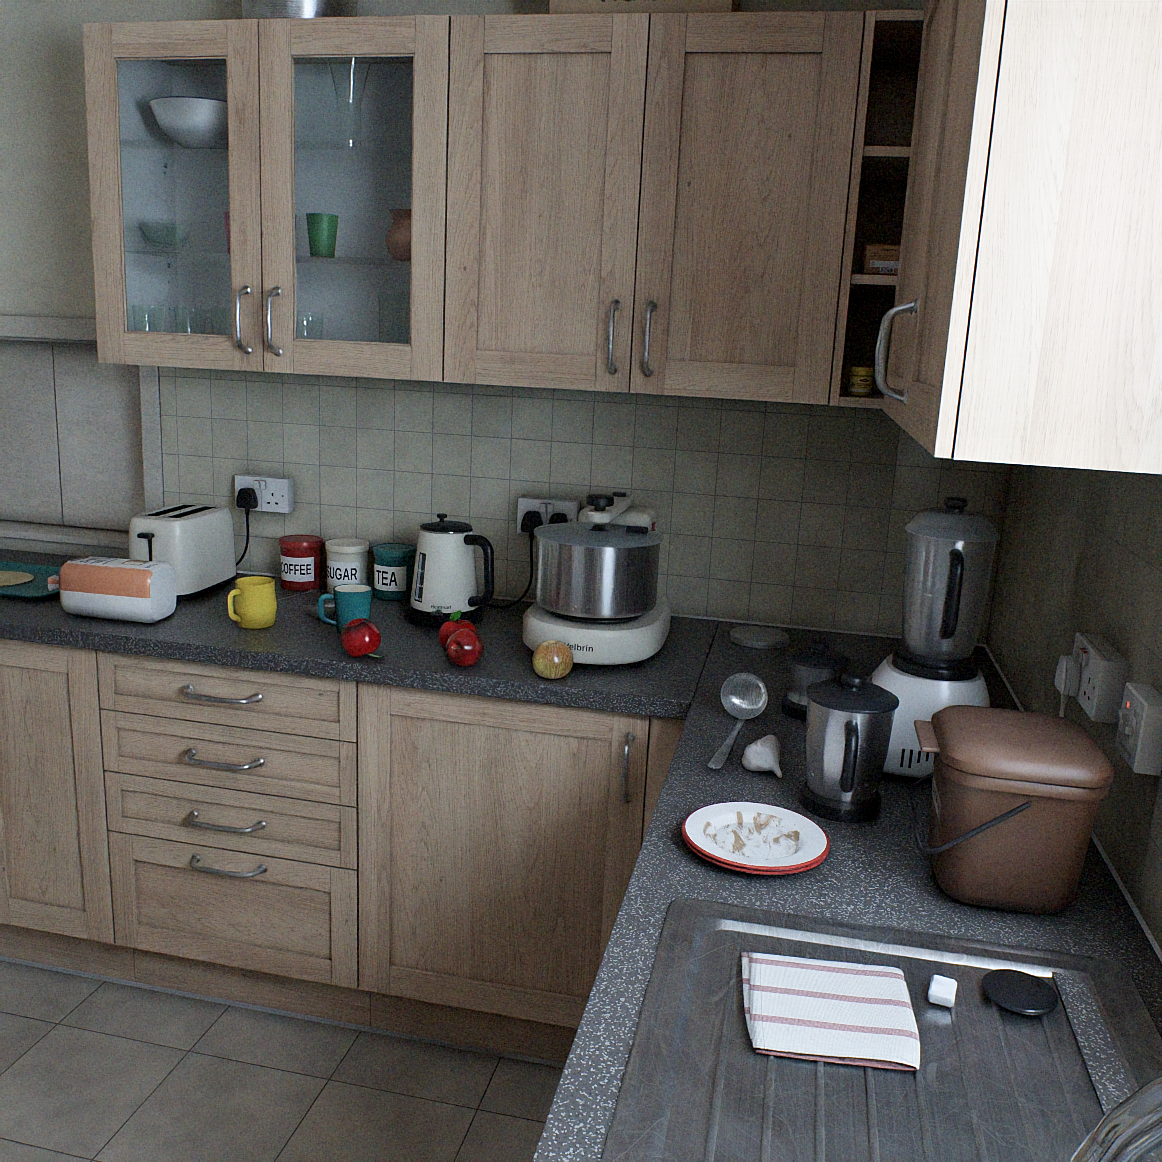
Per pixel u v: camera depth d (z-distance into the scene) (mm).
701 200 2052
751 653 2277
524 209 2126
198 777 2259
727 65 1991
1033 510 2055
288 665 2112
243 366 2316
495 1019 2309
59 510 2976
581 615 2098
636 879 1299
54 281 2721
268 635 2235
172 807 2299
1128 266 1047
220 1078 2210
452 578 2350
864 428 2373
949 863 1258
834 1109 924
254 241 2250
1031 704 1921
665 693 1992
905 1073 975
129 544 2458
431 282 2189
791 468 2426
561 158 2090
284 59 2154
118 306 2348
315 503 2691
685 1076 958
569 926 2157
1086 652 1460
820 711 1471
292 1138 2056
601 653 2084
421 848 2190
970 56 1178
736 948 1162
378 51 2112
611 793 2066
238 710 2203
